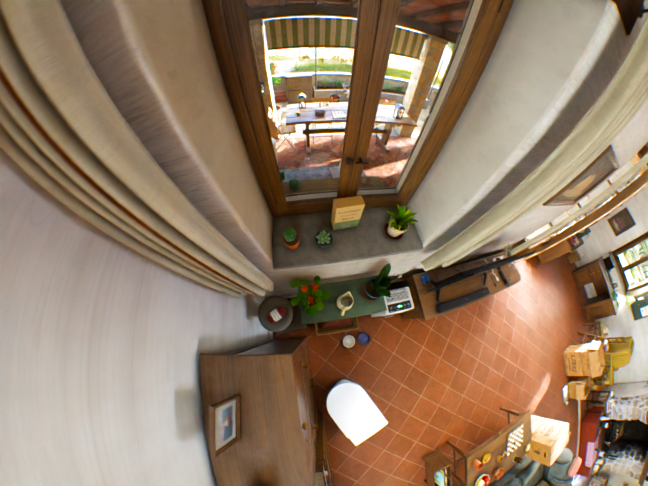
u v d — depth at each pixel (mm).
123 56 89
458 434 1080
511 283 1429
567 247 1494
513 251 1559
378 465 1005
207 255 427
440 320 1786
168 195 243
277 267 875
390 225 892
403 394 1407
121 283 306
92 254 228
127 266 335
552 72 139
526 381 1228
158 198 218
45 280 103
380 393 1427
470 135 501
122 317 285
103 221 208
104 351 202
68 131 70
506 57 239
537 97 214
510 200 421
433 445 1061
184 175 314
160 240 302
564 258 2178
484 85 362
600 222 1383
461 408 1243
